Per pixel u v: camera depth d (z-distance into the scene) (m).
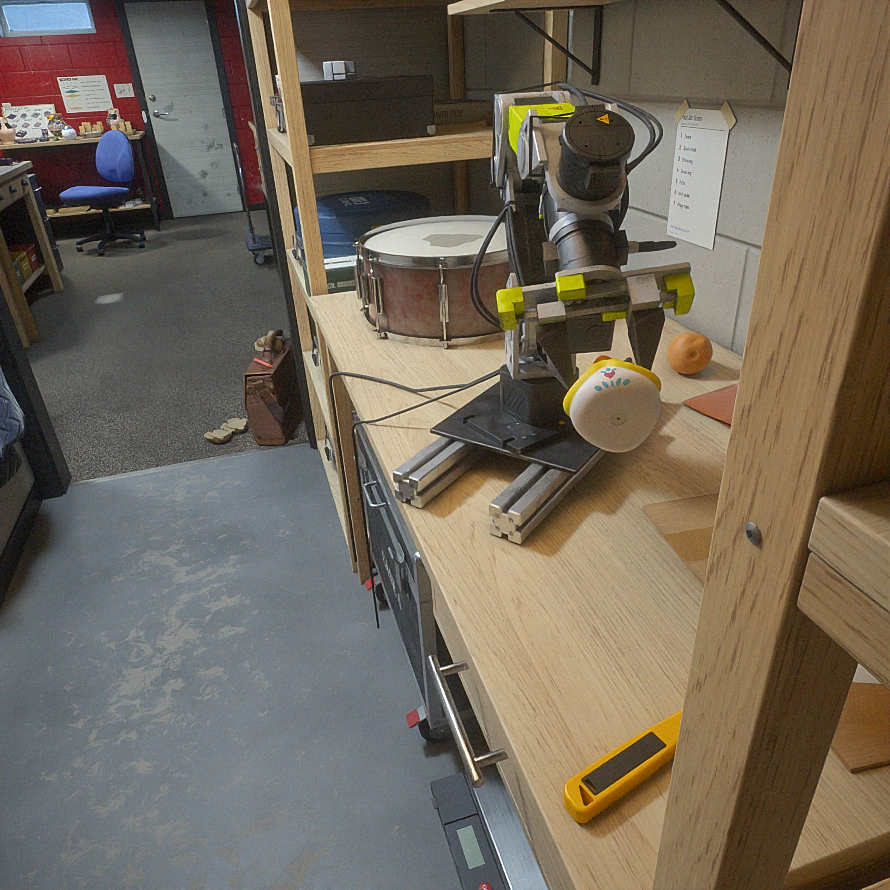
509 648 0.607
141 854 1.312
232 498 2.398
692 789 0.282
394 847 1.299
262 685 1.659
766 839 0.270
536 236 0.809
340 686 1.644
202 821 1.364
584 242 0.580
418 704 1.586
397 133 1.551
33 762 1.502
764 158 1.028
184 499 2.408
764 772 0.246
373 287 1.262
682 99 1.184
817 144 0.164
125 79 6.554
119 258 5.741
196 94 6.777
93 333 4.056
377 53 2.136
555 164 0.587
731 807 0.256
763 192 1.043
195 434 2.842
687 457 0.876
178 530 2.245
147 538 2.215
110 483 2.530
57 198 6.831
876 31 0.145
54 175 6.737
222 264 5.377
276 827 1.345
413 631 1.366
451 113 1.853
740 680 0.235
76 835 1.351
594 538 0.739
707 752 0.265
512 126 0.731
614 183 0.543
